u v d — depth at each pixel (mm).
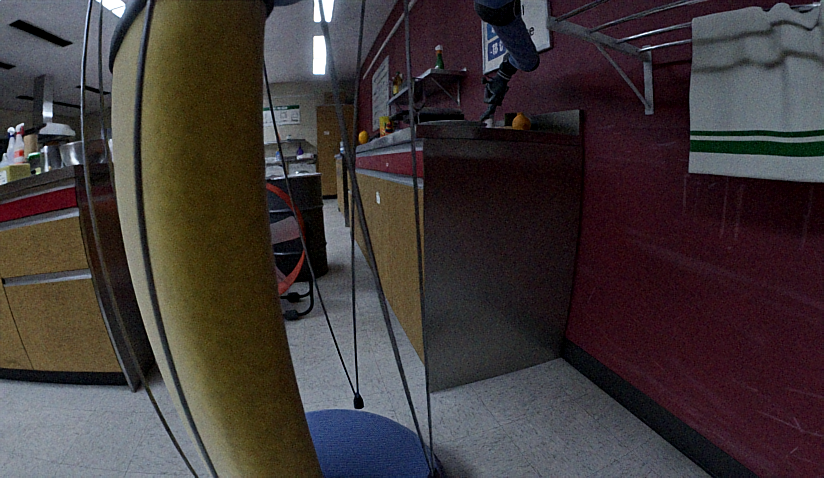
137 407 900
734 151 471
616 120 956
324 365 1322
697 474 638
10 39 1277
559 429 940
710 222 688
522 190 1076
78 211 782
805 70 278
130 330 1039
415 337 1238
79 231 786
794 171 351
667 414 811
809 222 422
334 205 6142
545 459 827
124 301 1026
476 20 1713
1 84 1895
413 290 1198
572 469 775
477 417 1030
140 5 177
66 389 855
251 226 273
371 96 5180
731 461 564
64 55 2274
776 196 498
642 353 933
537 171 1077
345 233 3777
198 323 247
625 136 933
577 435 902
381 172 1659
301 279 2272
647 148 859
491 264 1107
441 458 862
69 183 746
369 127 5549
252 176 266
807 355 417
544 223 1136
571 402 1060
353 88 7215
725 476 569
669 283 833
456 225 1032
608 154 1017
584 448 845
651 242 890
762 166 416
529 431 947
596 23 929
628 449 805
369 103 5404
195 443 386
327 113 6641
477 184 1020
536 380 1206
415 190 455
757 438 508
